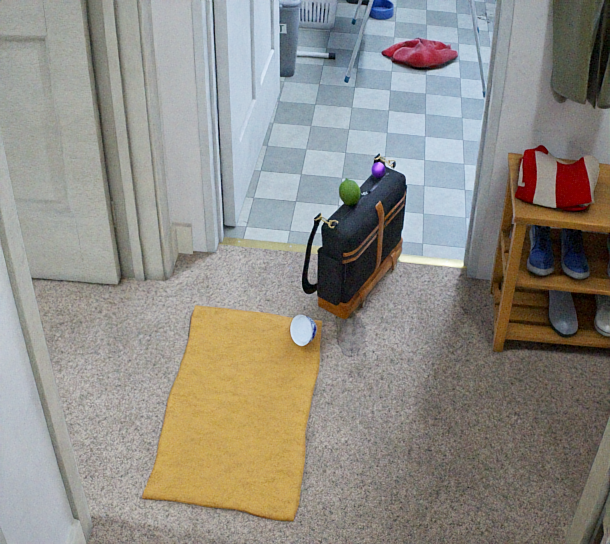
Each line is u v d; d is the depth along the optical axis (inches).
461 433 93.15
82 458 90.06
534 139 97.93
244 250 114.22
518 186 93.13
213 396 96.27
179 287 109.09
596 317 101.05
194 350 100.85
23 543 67.45
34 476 69.56
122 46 91.02
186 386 96.96
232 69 105.18
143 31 89.98
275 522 85.08
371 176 106.01
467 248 110.62
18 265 62.46
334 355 101.24
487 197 103.45
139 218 104.49
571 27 84.80
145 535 83.60
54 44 89.52
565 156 98.63
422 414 95.05
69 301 107.03
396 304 107.33
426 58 147.19
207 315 104.96
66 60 90.58
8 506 64.20
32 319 65.91
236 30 107.46
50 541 73.82
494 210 104.40
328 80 145.30
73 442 91.53
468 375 99.11
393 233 108.45
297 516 85.62
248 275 110.80
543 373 99.28
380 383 98.24
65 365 99.43
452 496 87.32
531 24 89.75
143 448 91.28
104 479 88.24
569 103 94.57
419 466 90.06
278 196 122.45
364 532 84.32
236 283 109.73
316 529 84.55
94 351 101.11
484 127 100.12
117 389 97.05
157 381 98.03
